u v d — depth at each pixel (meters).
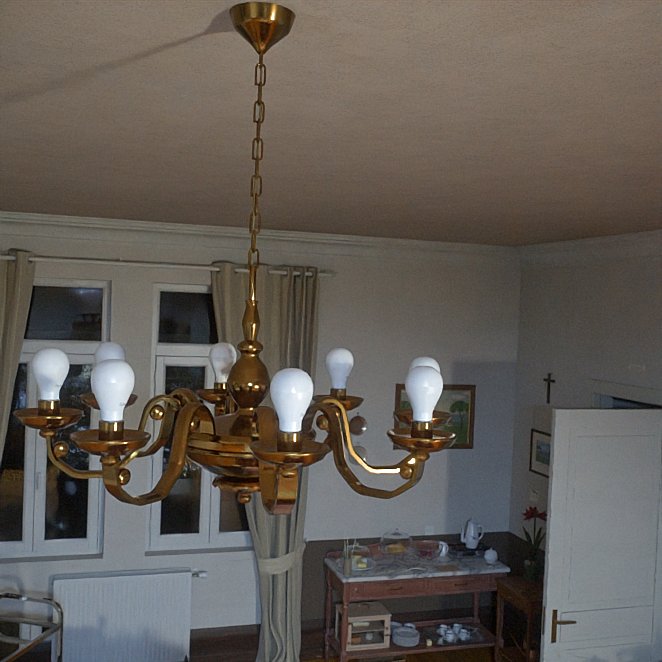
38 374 1.455
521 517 6.755
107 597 5.841
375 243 6.368
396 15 1.542
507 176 3.286
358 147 2.820
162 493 1.359
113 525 5.971
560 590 4.797
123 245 5.908
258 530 6.130
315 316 6.129
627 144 2.593
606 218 4.526
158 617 5.951
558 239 5.869
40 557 5.923
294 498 1.241
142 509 6.028
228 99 2.230
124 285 5.922
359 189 3.812
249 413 1.566
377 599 6.617
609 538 4.889
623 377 5.526
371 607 6.340
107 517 5.956
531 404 6.657
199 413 1.466
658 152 2.697
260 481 1.368
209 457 1.476
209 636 6.201
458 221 4.977
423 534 6.714
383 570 6.148
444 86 2.014
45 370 1.452
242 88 2.110
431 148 2.785
